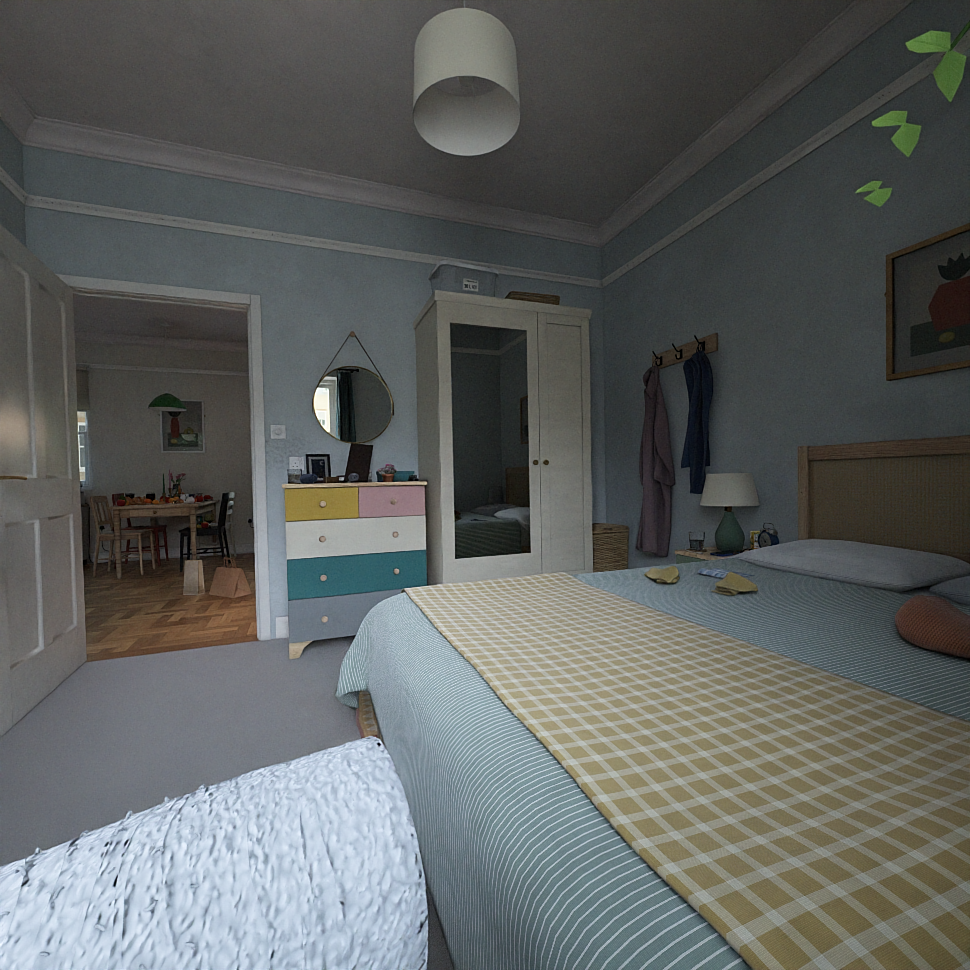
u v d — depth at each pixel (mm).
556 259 3643
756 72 2282
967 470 1697
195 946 106
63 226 2584
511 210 3400
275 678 2369
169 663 2596
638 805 518
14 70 2189
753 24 2037
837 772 579
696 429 2840
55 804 1461
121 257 2677
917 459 1836
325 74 2244
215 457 6502
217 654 2718
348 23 1996
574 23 2017
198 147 2712
